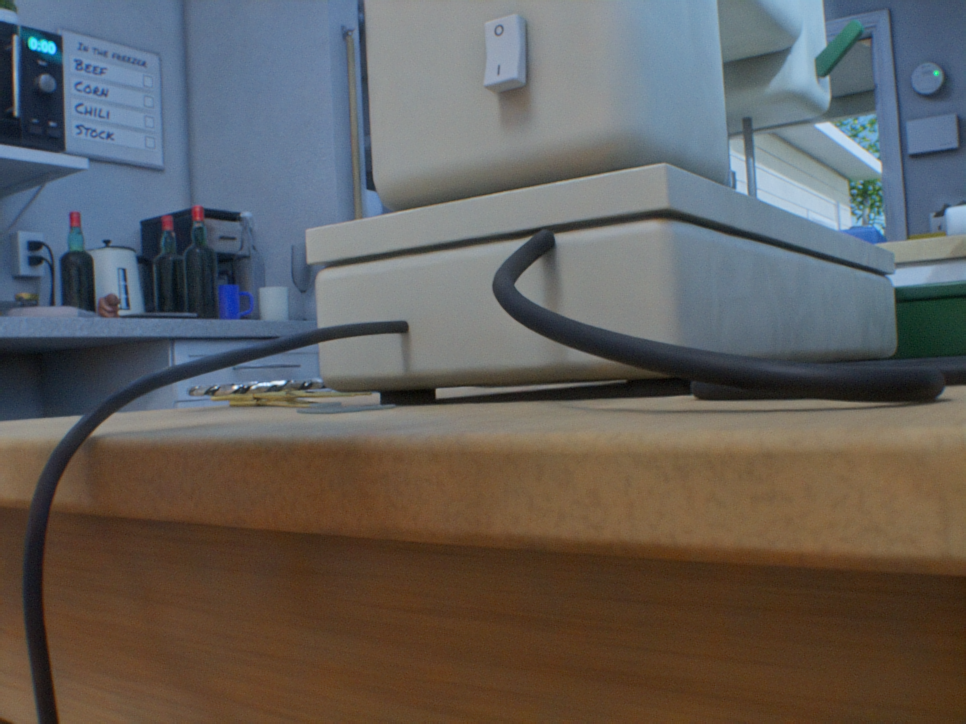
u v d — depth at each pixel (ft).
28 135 6.559
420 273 1.131
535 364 1.045
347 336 1.060
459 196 1.120
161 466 0.745
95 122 8.450
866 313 1.672
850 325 1.565
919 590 0.546
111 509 0.790
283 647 0.863
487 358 1.080
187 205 9.359
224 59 9.029
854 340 1.584
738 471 0.473
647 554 0.508
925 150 11.530
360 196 8.335
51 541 1.090
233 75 8.959
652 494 0.501
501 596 0.720
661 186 0.949
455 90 1.091
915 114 11.691
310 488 0.648
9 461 0.886
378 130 1.167
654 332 0.960
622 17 0.984
